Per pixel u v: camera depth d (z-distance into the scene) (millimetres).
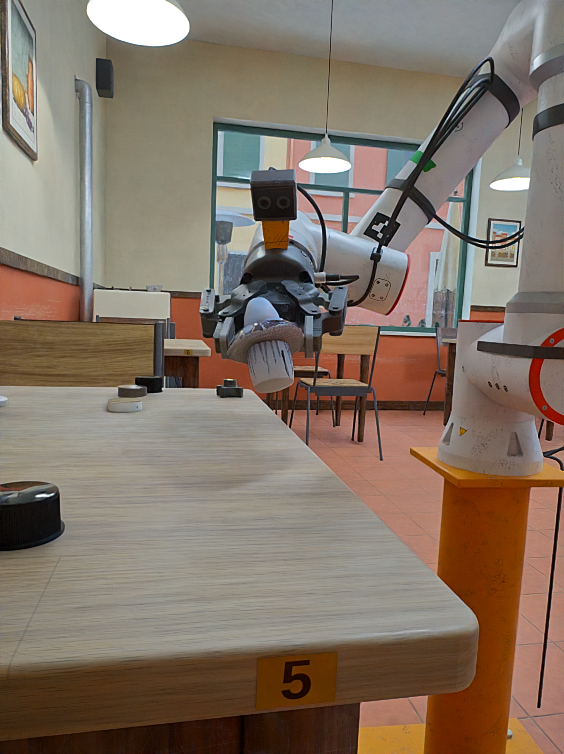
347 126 4946
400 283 631
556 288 609
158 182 4688
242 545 281
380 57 4773
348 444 3810
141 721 189
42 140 2440
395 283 631
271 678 196
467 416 774
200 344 2188
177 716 192
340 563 264
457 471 753
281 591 235
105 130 4541
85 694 184
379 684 206
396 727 1147
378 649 204
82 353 1247
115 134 4576
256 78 4742
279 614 217
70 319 3159
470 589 782
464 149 721
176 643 195
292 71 4794
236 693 195
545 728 1177
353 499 360
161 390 819
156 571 249
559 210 602
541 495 2819
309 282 520
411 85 5015
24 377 1209
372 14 4110
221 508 334
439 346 5384
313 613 219
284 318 484
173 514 320
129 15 2164
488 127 723
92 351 1251
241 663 194
